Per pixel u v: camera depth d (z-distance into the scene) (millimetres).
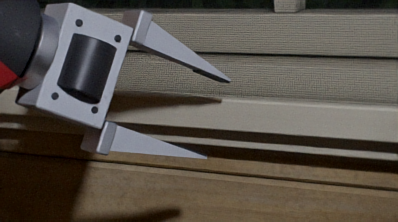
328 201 979
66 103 815
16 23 775
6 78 787
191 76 1031
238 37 1027
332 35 972
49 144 1152
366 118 888
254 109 946
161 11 985
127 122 1030
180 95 994
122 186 1110
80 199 1148
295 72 967
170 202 1081
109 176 1117
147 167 1091
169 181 1075
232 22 1027
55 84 809
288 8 994
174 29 1066
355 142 921
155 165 1082
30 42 781
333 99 954
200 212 1063
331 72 947
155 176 1083
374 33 949
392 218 948
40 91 804
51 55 799
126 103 1024
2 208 1218
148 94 1010
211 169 1043
